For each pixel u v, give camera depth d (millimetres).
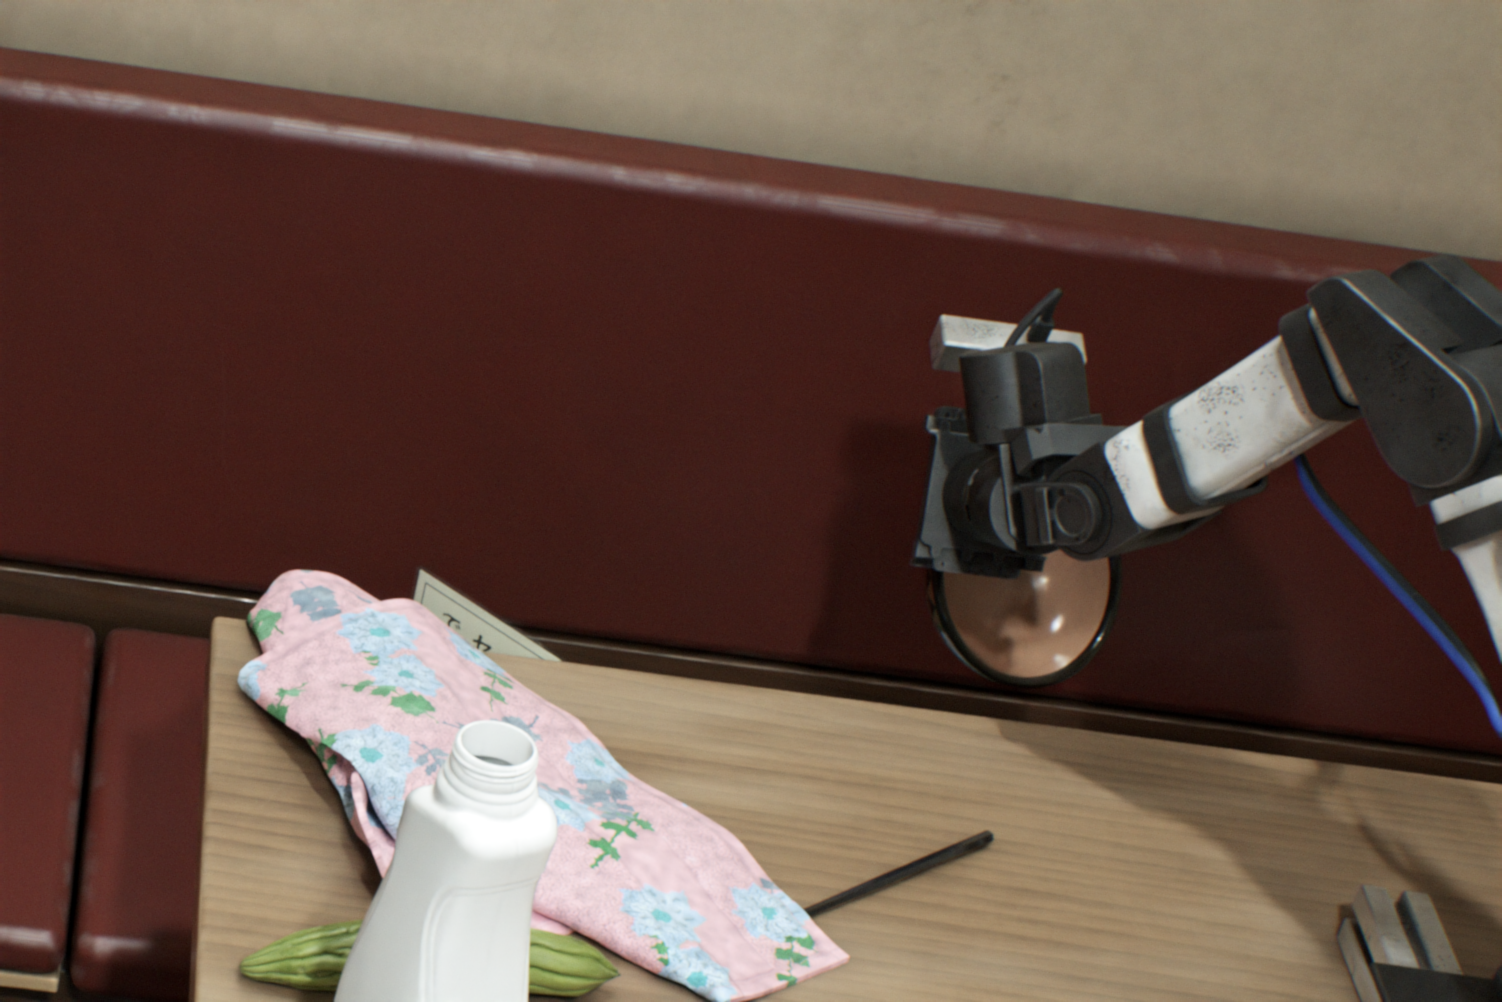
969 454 1937
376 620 1830
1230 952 1747
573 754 1784
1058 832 1817
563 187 2172
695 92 2217
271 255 2204
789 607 2366
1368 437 2276
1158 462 1730
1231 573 2344
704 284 2213
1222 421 1696
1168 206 2262
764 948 1677
